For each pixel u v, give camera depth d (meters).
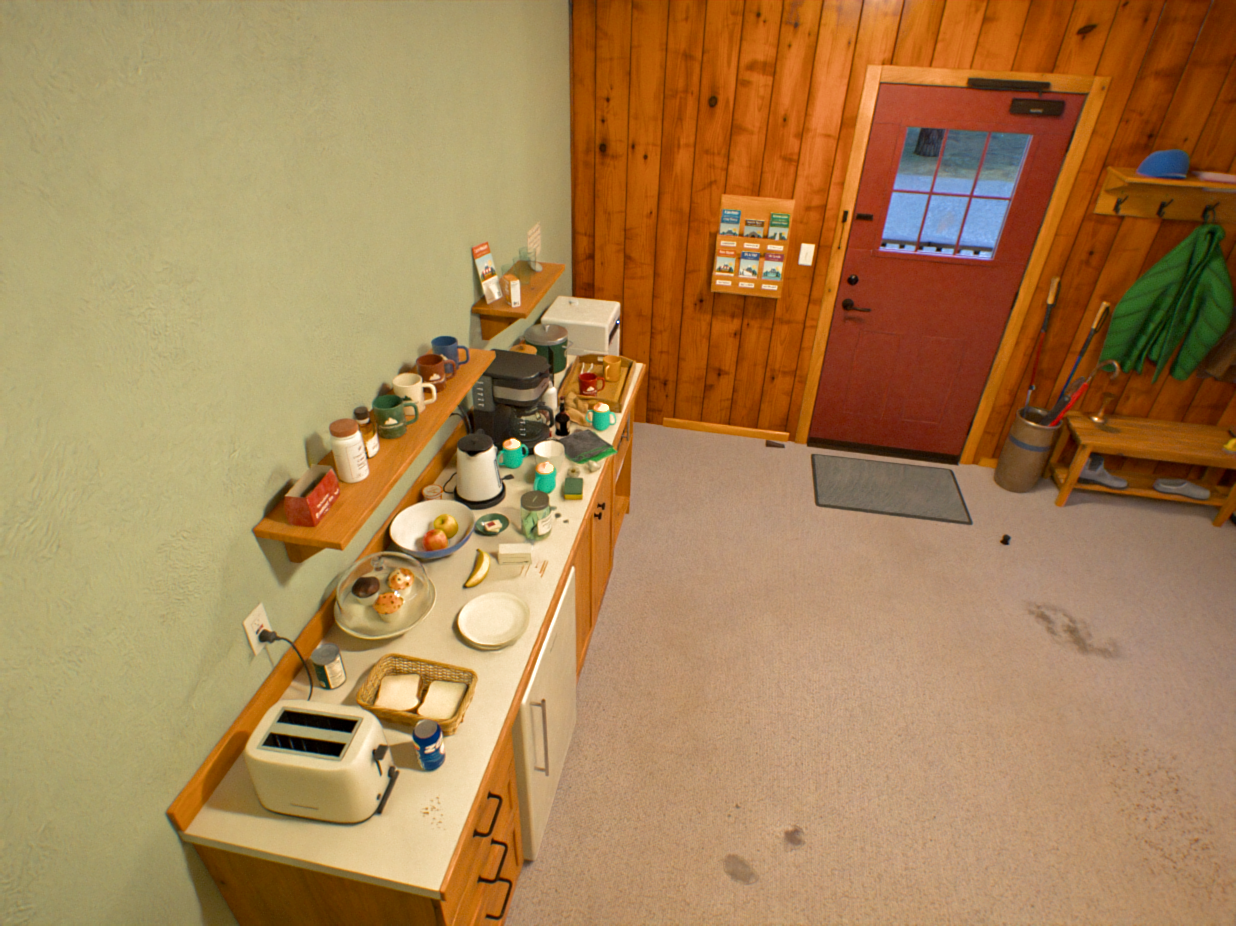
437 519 2.265
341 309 1.871
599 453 2.714
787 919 2.232
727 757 2.692
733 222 3.802
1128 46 3.156
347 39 1.744
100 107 1.127
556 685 2.264
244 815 1.544
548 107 3.366
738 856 2.388
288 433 1.716
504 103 2.814
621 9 3.447
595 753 2.690
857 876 2.346
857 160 3.593
